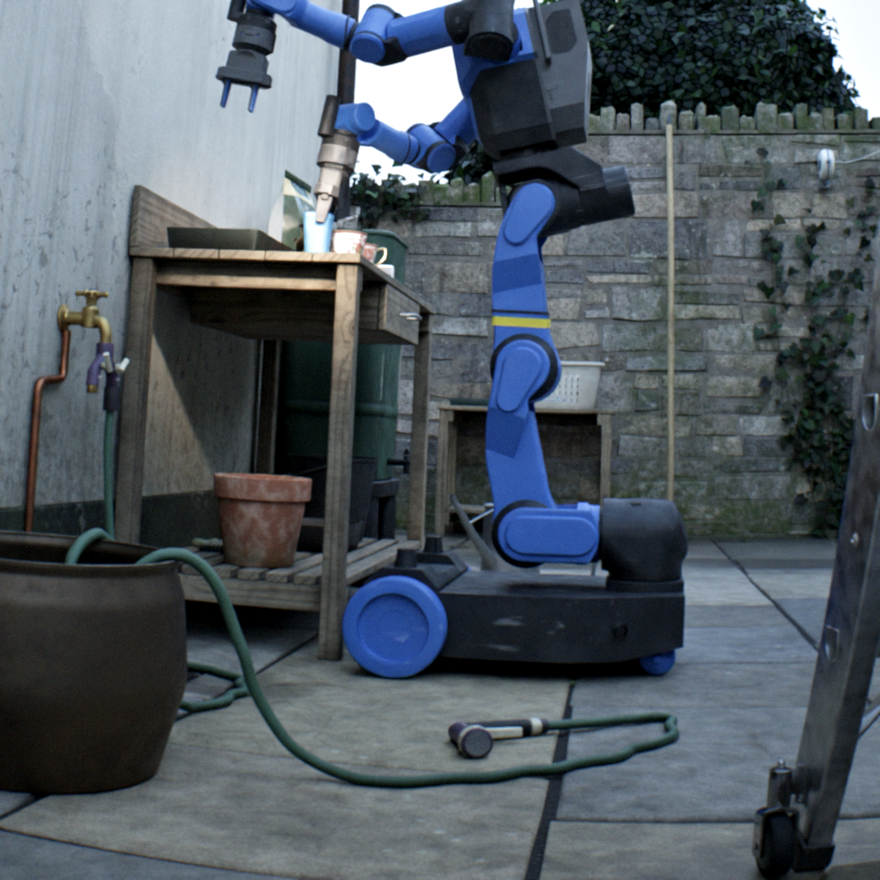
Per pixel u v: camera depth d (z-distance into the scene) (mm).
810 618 3139
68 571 1451
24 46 2317
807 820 1177
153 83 2983
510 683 2313
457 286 6463
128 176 2822
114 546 1781
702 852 1266
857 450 1194
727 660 2542
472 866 1234
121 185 2781
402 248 4252
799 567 4451
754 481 5950
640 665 2514
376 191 6674
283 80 4149
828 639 1210
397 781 1548
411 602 2364
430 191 6633
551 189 2748
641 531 2507
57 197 2453
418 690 2220
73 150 2531
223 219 3508
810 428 5920
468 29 2705
